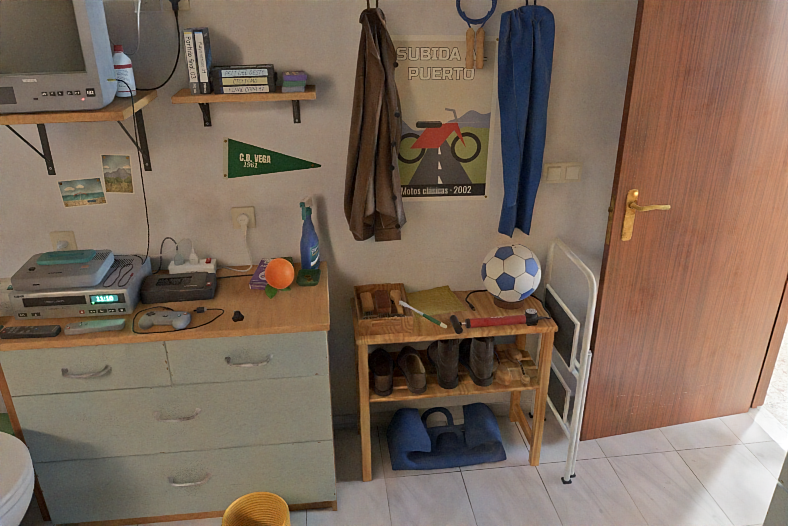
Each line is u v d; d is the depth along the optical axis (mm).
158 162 2118
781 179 2248
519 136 2093
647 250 2242
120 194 2148
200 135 2098
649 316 2369
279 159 2160
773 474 2379
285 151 2154
